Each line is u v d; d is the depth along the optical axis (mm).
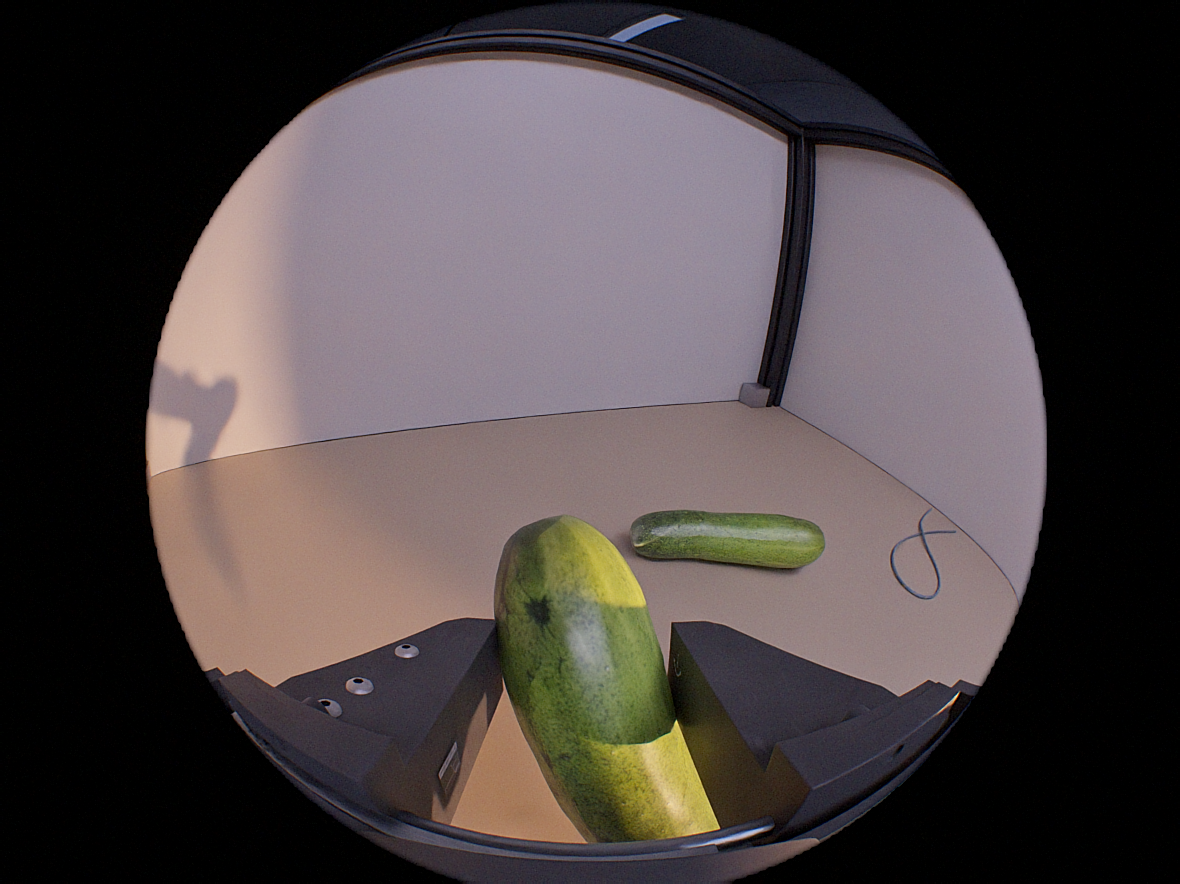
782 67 1340
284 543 262
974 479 340
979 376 313
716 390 665
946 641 204
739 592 284
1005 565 255
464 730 64
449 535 314
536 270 451
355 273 358
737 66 1661
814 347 601
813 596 279
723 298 581
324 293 350
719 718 59
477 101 303
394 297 394
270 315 323
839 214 475
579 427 526
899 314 431
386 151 295
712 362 632
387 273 376
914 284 389
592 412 576
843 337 541
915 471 446
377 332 403
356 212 321
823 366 591
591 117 367
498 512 350
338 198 300
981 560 295
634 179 435
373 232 344
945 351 367
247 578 213
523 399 527
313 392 395
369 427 451
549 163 386
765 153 473
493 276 433
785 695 59
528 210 409
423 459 417
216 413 325
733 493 414
